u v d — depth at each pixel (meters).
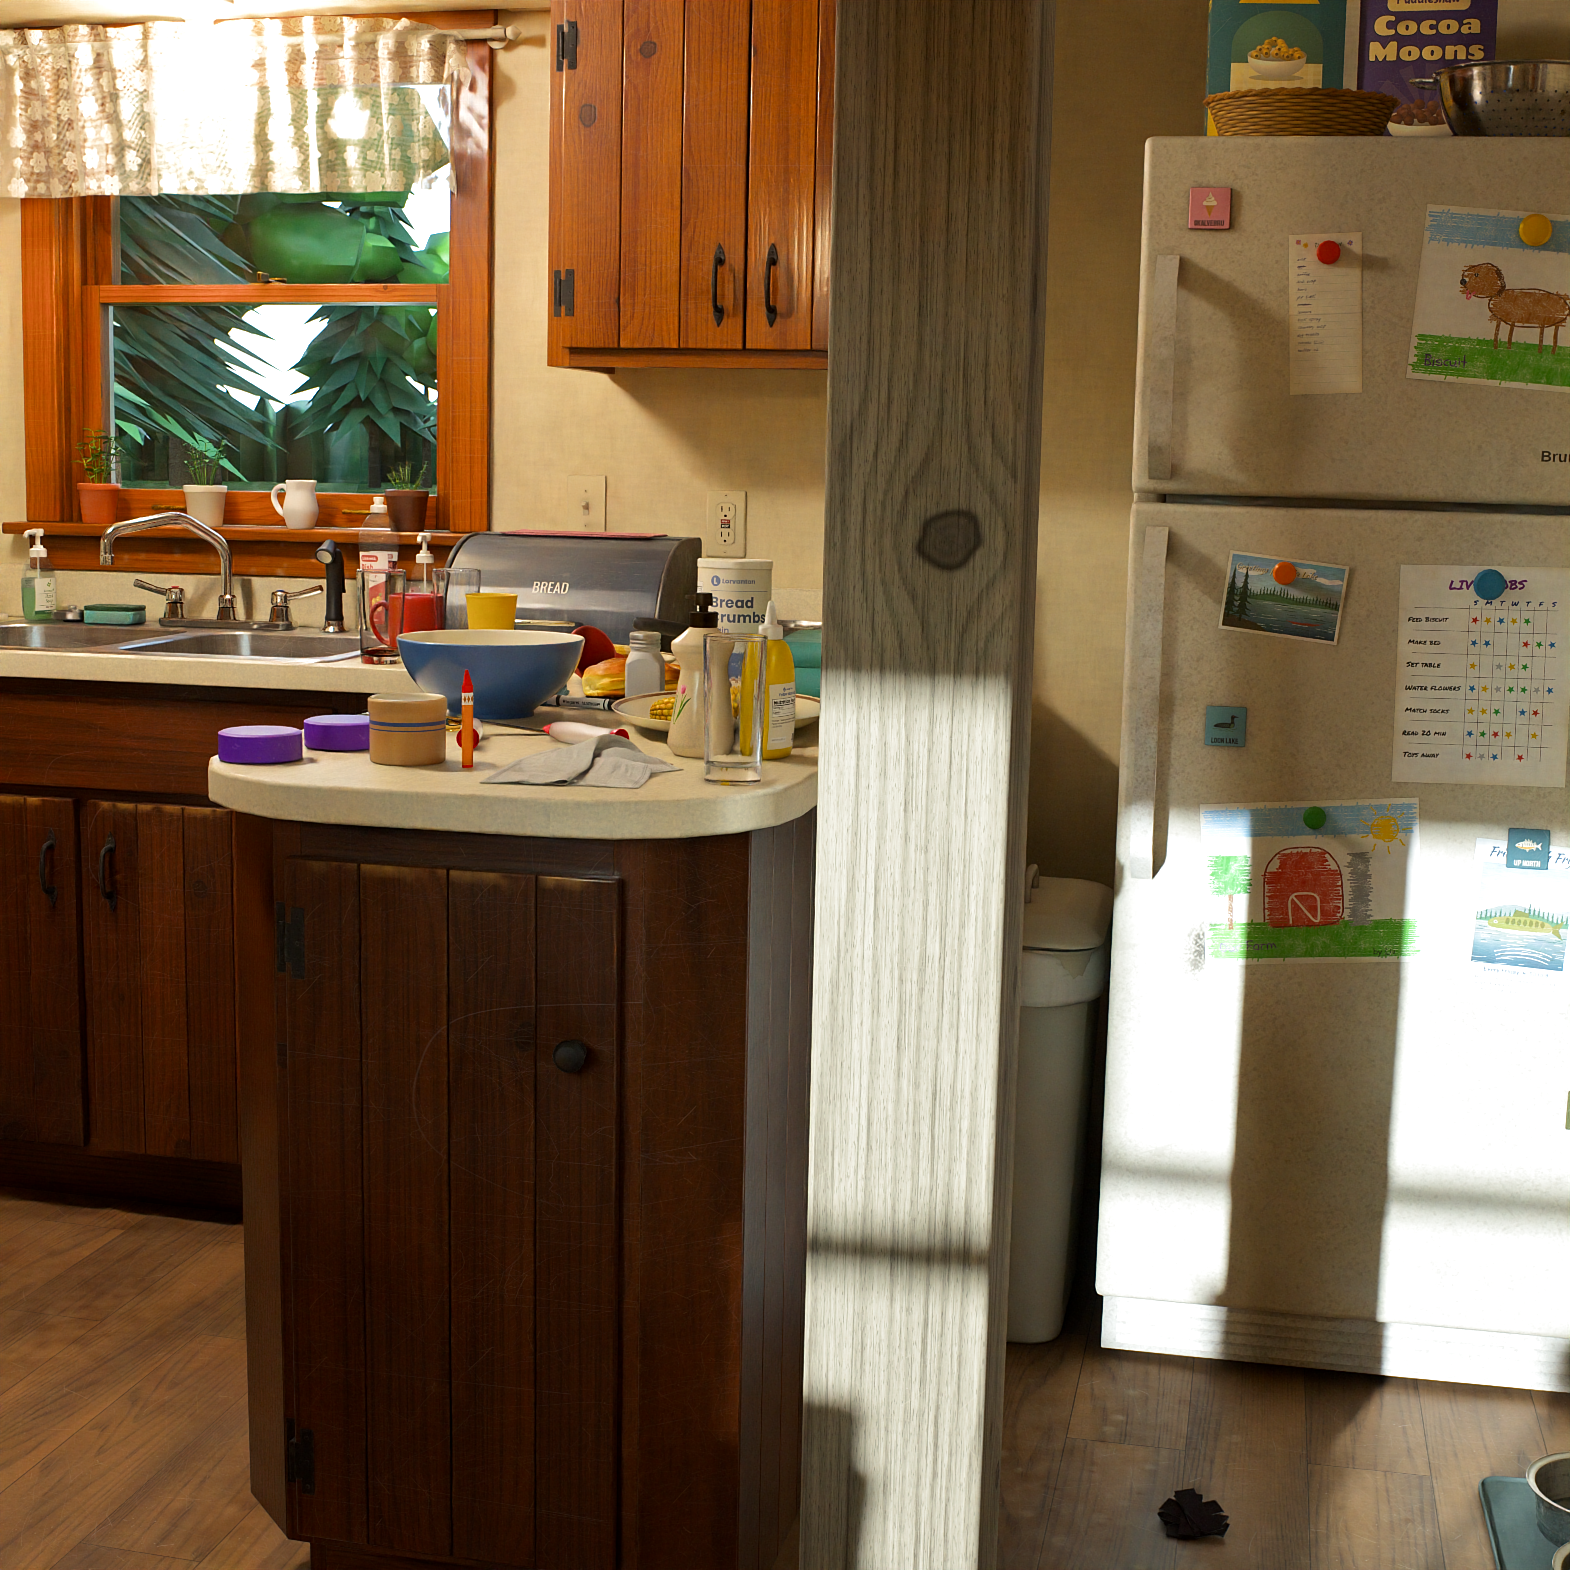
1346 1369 2.930
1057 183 3.489
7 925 3.406
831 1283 1.843
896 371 1.725
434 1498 2.176
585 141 3.318
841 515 1.750
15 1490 2.534
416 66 3.797
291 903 2.118
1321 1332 2.931
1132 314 3.492
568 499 3.737
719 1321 2.172
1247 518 2.764
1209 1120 2.882
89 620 3.824
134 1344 2.966
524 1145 2.099
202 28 3.553
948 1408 1.836
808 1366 1.859
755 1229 2.225
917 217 1.704
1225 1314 2.956
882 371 1.727
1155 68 3.431
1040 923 2.953
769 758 2.302
